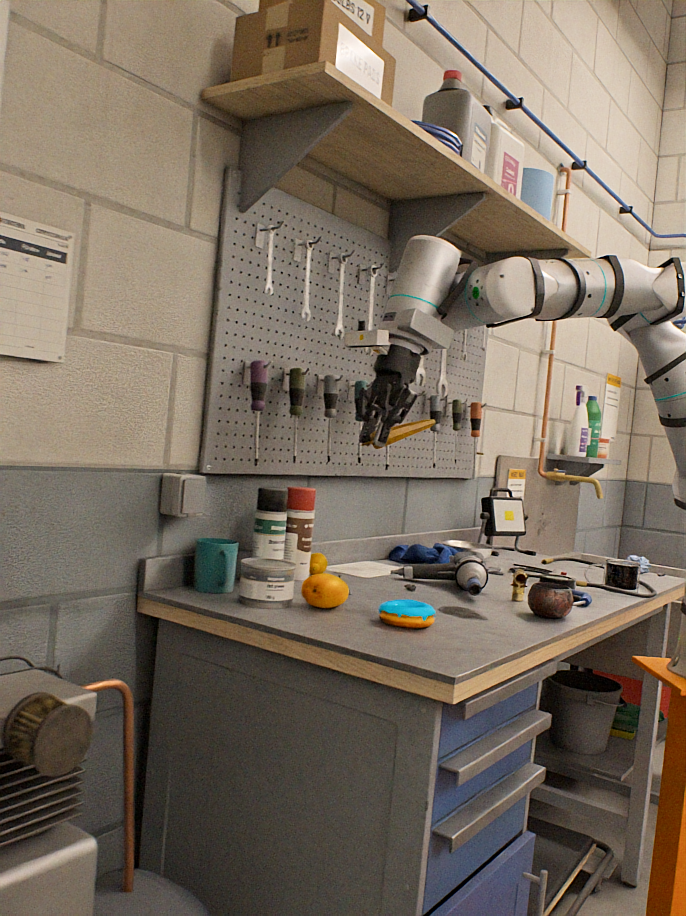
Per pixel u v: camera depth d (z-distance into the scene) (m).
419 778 1.202
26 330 1.268
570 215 3.097
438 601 1.673
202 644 1.460
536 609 1.598
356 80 1.502
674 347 1.578
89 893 1.017
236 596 1.541
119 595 1.489
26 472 1.310
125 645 1.511
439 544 2.139
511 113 2.609
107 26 1.352
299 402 1.756
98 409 1.414
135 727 1.549
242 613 1.406
